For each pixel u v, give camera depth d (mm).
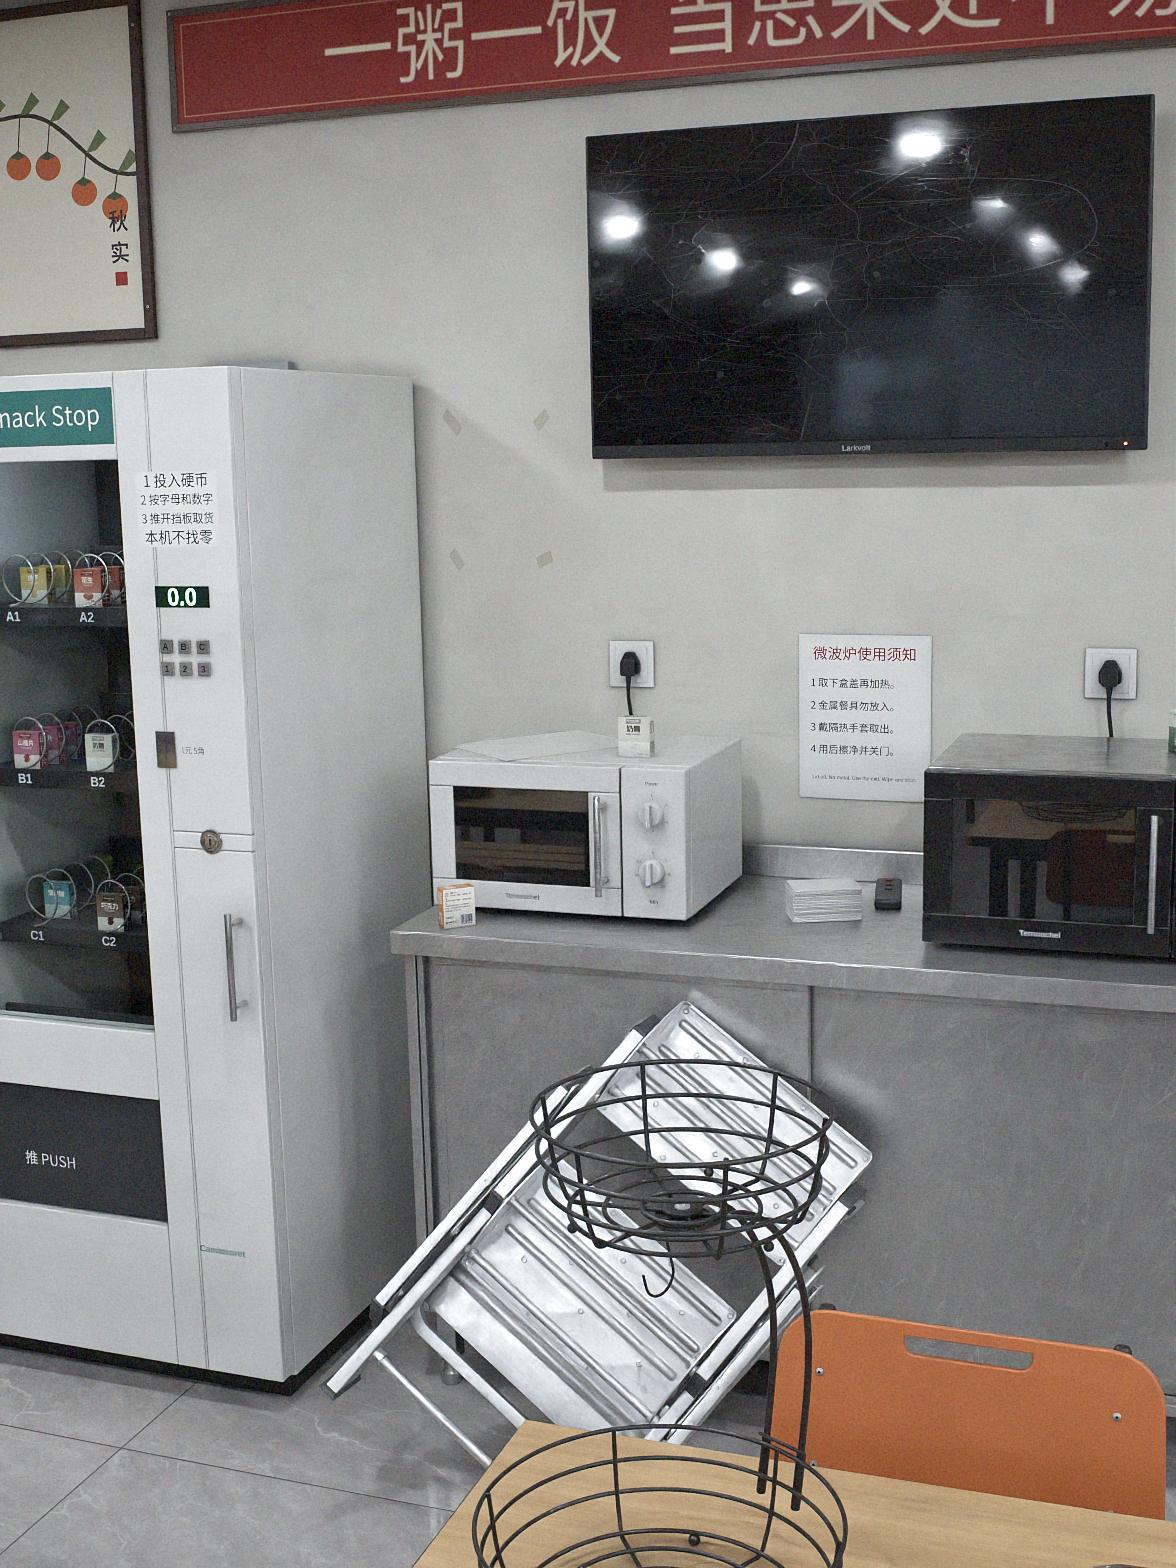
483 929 3128
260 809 3049
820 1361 1795
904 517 3283
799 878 3445
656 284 3274
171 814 3070
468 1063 3166
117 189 3682
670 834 3078
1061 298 3050
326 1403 3263
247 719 2998
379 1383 3331
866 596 3330
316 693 3215
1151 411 3112
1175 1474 2968
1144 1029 2793
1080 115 2989
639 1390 2806
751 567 3392
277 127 3554
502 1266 2897
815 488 3327
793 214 3173
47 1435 3167
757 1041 2982
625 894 3124
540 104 3373
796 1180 1294
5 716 3529
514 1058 3135
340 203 3537
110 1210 3272
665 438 3318
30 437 3034
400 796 3549
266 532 3031
